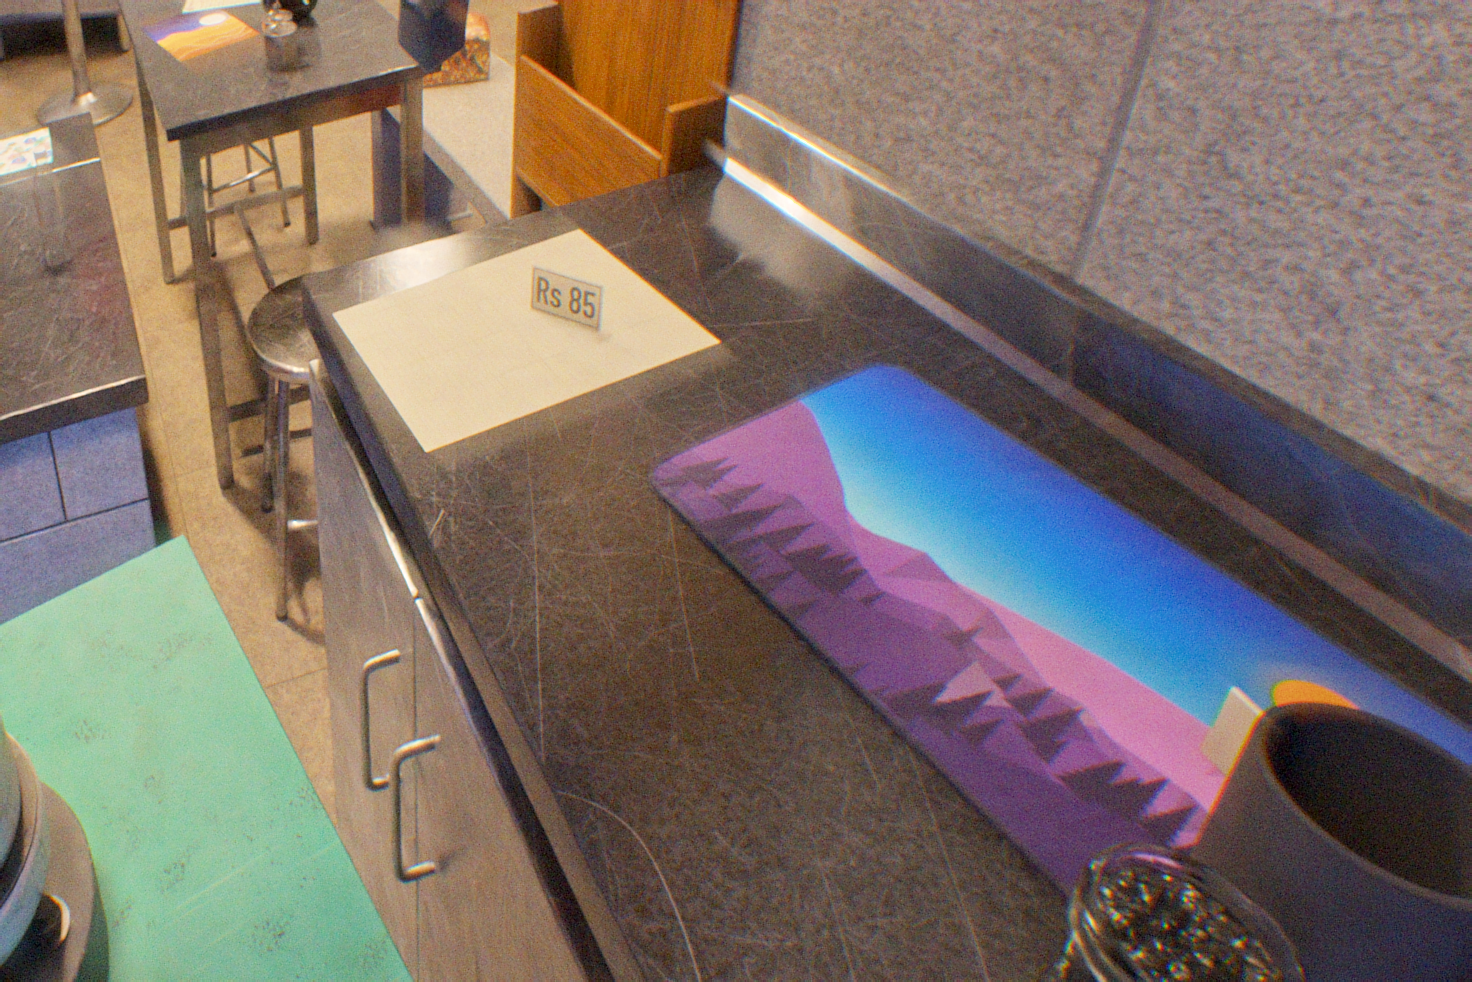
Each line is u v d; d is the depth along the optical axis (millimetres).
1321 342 594
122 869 571
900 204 856
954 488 680
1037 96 743
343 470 979
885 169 894
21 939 488
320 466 1091
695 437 763
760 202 1009
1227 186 629
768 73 1022
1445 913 360
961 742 543
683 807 544
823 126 959
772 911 496
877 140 897
